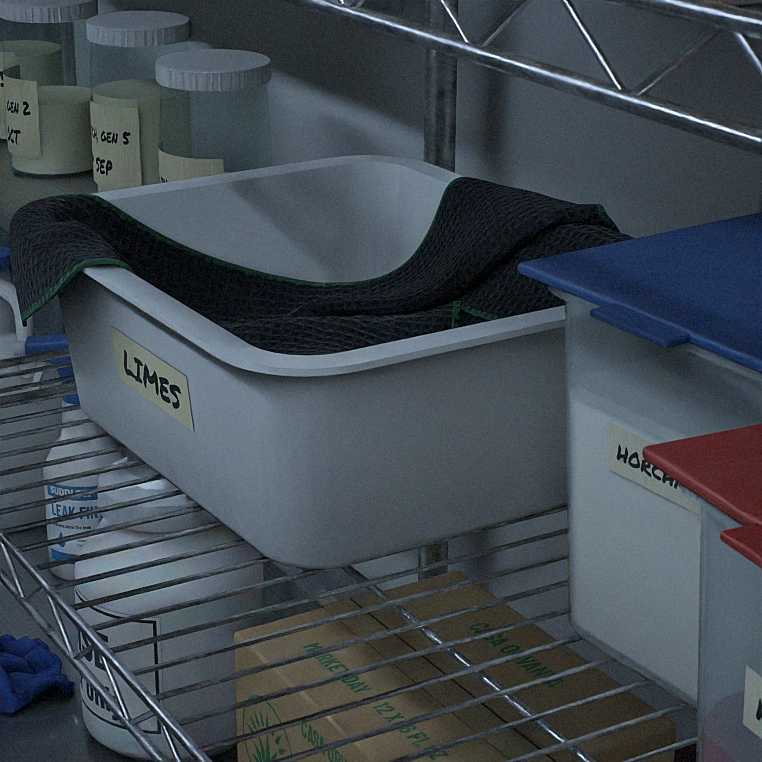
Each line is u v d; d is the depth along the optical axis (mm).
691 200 1239
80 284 1134
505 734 1252
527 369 1015
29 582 1944
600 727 1262
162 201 1228
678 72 1227
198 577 999
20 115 1815
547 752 840
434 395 986
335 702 1291
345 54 1610
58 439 1914
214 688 1600
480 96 1437
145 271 1222
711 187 1218
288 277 1292
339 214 1303
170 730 858
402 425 982
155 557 1566
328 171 1291
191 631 944
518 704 884
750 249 903
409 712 1279
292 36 1689
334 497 979
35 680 1715
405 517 1011
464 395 998
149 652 1573
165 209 1231
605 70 487
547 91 1359
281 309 1272
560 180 1365
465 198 1224
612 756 1243
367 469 982
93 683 947
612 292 841
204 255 1250
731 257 891
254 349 947
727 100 1190
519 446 1036
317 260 1302
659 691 1372
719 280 858
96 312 1124
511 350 1003
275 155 1761
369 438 974
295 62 1693
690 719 1345
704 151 1218
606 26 1285
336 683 1315
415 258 1269
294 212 1284
